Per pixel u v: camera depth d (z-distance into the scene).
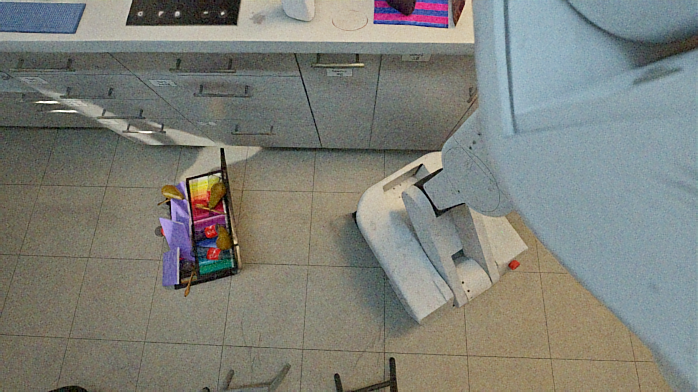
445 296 0.938
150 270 1.374
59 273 1.380
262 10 0.679
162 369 1.263
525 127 0.067
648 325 0.051
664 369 0.058
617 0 0.061
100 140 1.556
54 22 0.680
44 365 1.277
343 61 0.771
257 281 1.349
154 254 1.392
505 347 1.254
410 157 1.489
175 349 1.283
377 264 1.357
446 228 1.000
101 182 1.494
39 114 1.359
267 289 1.339
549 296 1.303
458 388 1.219
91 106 1.050
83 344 1.296
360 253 1.371
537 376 1.223
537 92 0.069
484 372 1.231
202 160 1.512
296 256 1.375
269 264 1.368
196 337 1.293
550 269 1.332
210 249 1.230
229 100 0.983
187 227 1.244
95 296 1.349
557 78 0.070
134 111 1.079
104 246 1.408
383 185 1.061
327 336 1.282
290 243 1.391
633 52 0.074
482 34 0.069
